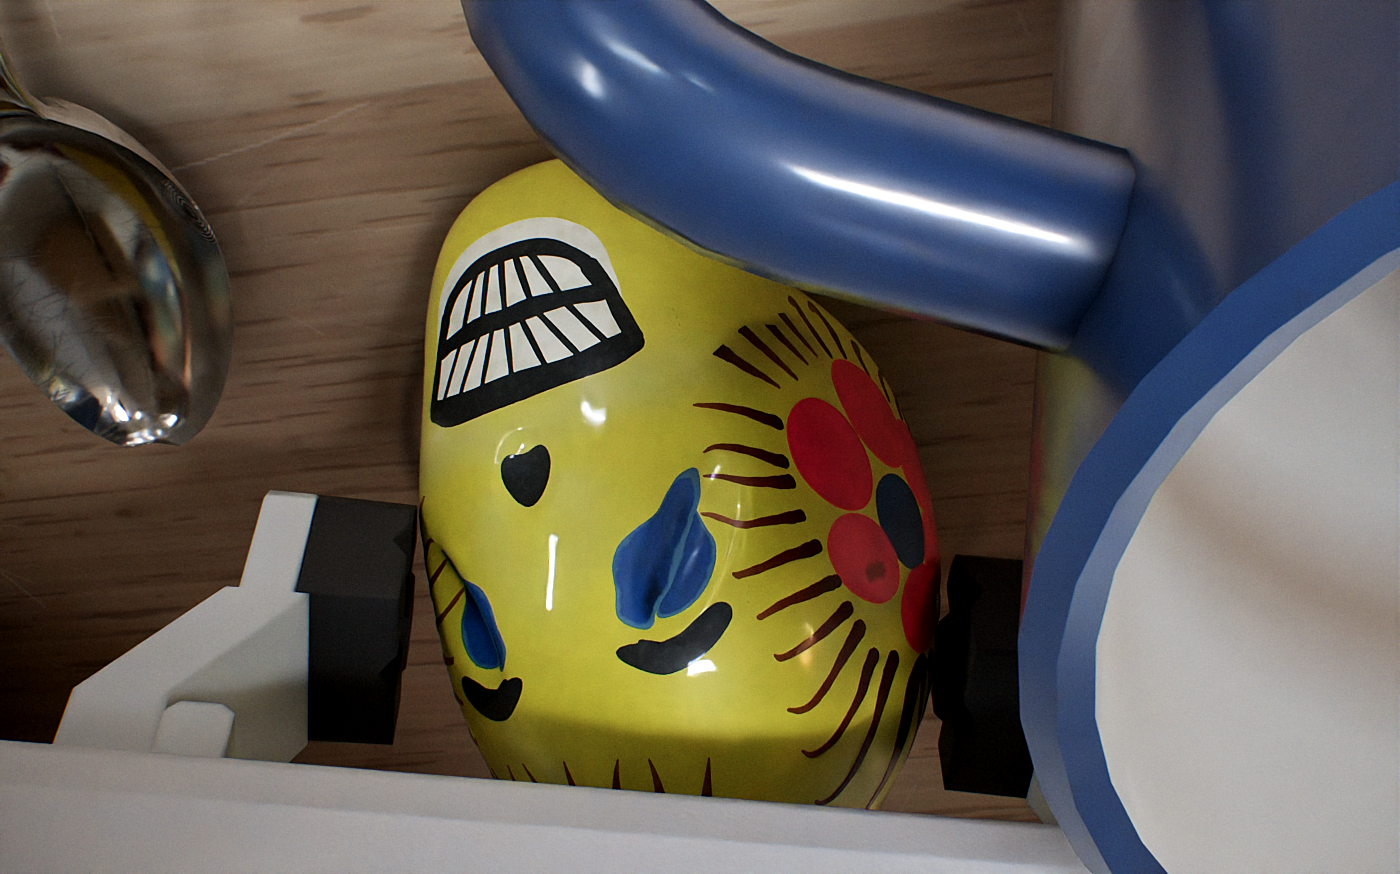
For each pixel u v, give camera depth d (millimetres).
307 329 236
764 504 194
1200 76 108
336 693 203
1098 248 109
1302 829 139
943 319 113
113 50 212
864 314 225
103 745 175
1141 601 134
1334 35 99
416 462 249
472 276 204
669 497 192
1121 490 102
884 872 163
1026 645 112
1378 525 161
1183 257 100
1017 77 202
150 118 217
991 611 206
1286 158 96
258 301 234
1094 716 116
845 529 198
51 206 223
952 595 215
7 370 246
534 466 195
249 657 191
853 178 107
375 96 212
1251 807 136
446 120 213
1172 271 101
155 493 258
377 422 245
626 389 194
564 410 195
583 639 191
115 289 231
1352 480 163
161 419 237
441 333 207
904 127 108
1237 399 161
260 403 245
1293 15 103
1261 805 137
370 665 201
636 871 160
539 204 203
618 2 109
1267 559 152
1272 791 139
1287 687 146
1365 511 161
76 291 230
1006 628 204
